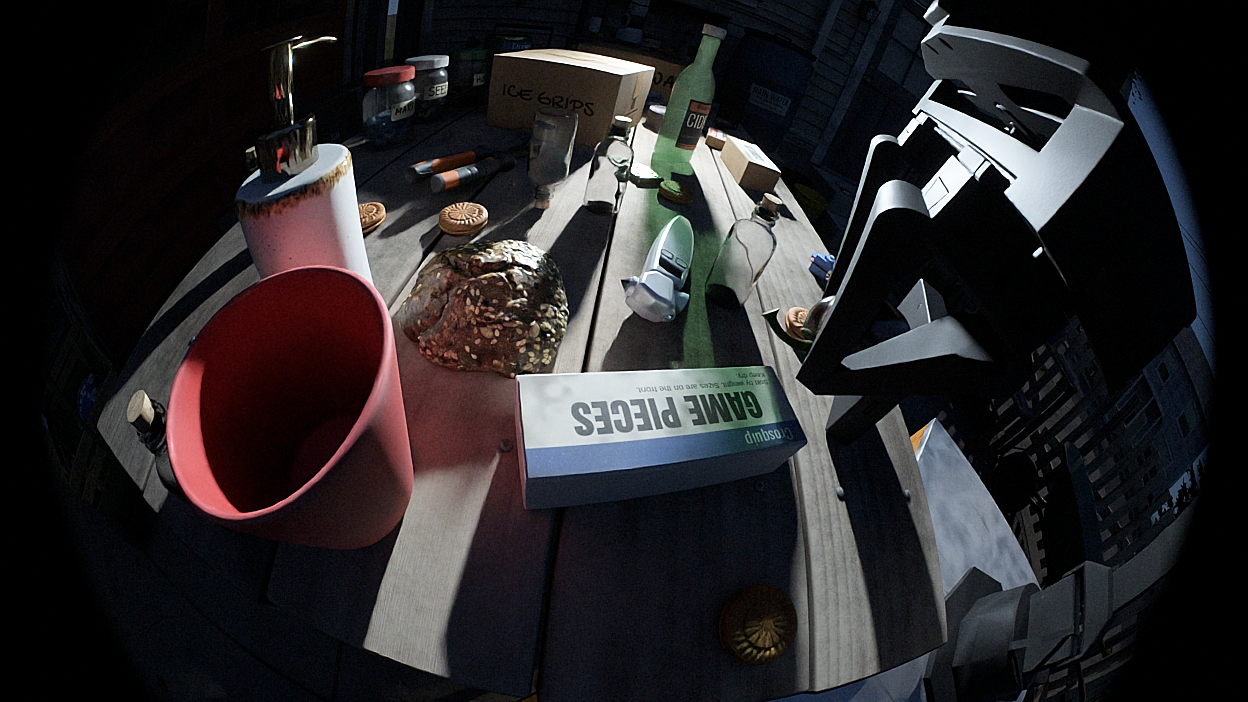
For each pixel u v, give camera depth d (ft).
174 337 0.488
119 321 1.643
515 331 0.702
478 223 0.977
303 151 0.363
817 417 0.862
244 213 0.325
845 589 0.582
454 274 0.703
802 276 1.297
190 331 0.523
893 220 0.177
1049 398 3.579
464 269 0.715
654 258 0.947
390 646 0.368
